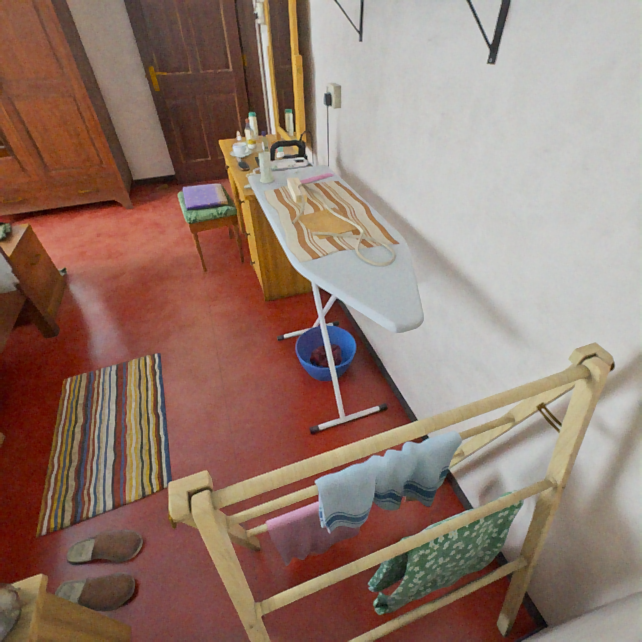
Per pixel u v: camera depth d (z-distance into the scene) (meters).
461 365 1.145
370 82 1.265
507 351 0.930
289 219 1.235
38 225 3.157
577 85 0.613
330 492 0.715
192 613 1.124
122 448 1.543
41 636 0.668
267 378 1.825
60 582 1.190
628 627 0.445
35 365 1.917
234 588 0.506
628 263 0.603
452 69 0.879
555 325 0.771
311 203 1.332
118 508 1.363
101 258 2.725
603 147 0.597
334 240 1.121
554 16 0.622
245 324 2.136
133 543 1.235
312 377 1.825
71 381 1.824
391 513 1.334
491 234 0.886
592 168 0.622
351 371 1.851
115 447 1.547
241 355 1.948
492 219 0.871
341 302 2.214
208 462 1.494
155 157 3.720
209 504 0.427
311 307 2.246
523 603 1.124
